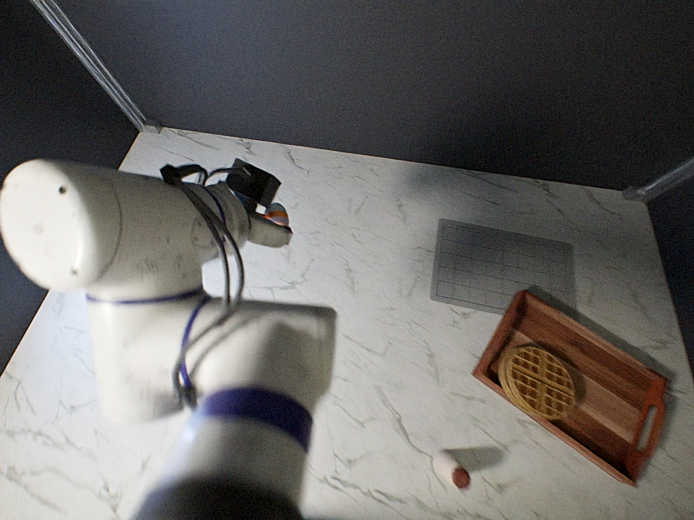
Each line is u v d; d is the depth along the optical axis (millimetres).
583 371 754
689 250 816
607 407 724
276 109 895
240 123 973
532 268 869
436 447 694
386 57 699
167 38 742
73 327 782
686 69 623
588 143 831
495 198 963
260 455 166
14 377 734
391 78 745
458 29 621
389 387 742
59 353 757
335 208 937
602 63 638
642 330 808
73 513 635
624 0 536
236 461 159
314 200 947
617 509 656
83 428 695
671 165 855
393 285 843
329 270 857
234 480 152
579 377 748
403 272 859
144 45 769
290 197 949
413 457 686
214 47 744
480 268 866
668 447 703
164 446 685
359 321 803
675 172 859
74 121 813
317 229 907
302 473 185
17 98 679
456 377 753
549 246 898
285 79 796
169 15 689
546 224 929
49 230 193
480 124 830
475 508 652
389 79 749
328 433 701
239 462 159
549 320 801
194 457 161
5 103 659
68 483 655
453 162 984
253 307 273
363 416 716
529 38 616
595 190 982
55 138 772
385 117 859
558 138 831
